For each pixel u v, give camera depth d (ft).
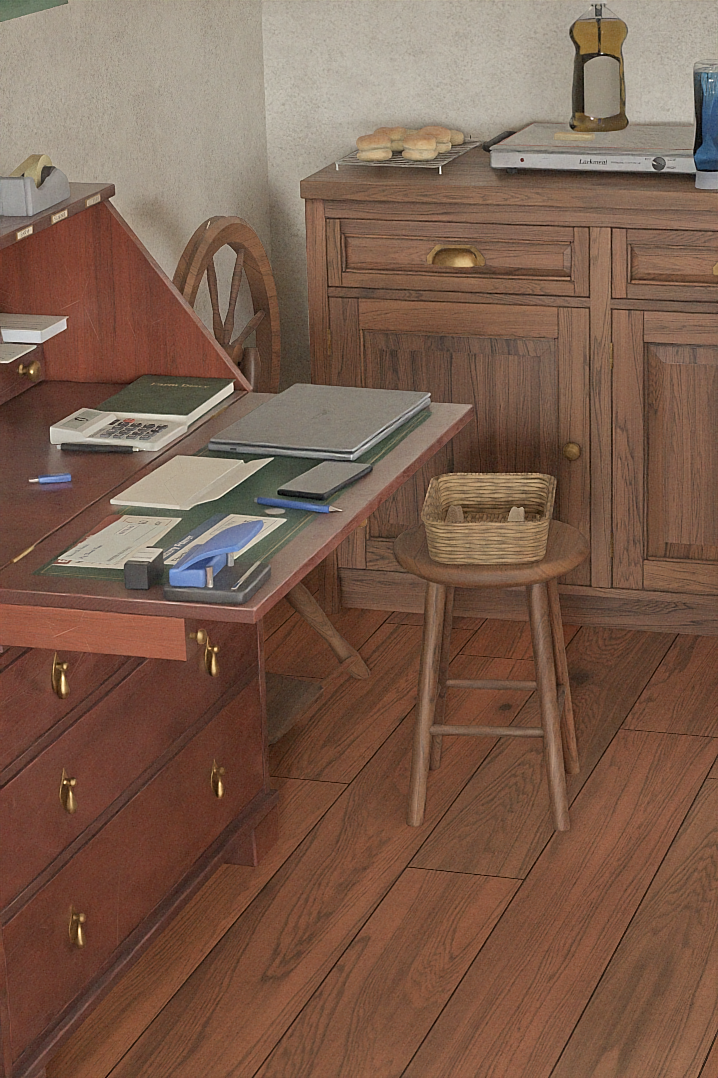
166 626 10.809
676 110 18.047
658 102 18.069
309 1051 12.446
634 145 17.080
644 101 18.096
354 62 18.636
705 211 16.571
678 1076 12.124
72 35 15.821
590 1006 12.778
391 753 15.812
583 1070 12.202
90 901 12.357
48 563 11.274
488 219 17.012
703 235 16.622
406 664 17.204
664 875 14.123
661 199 16.548
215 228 15.685
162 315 13.870
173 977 13.190
